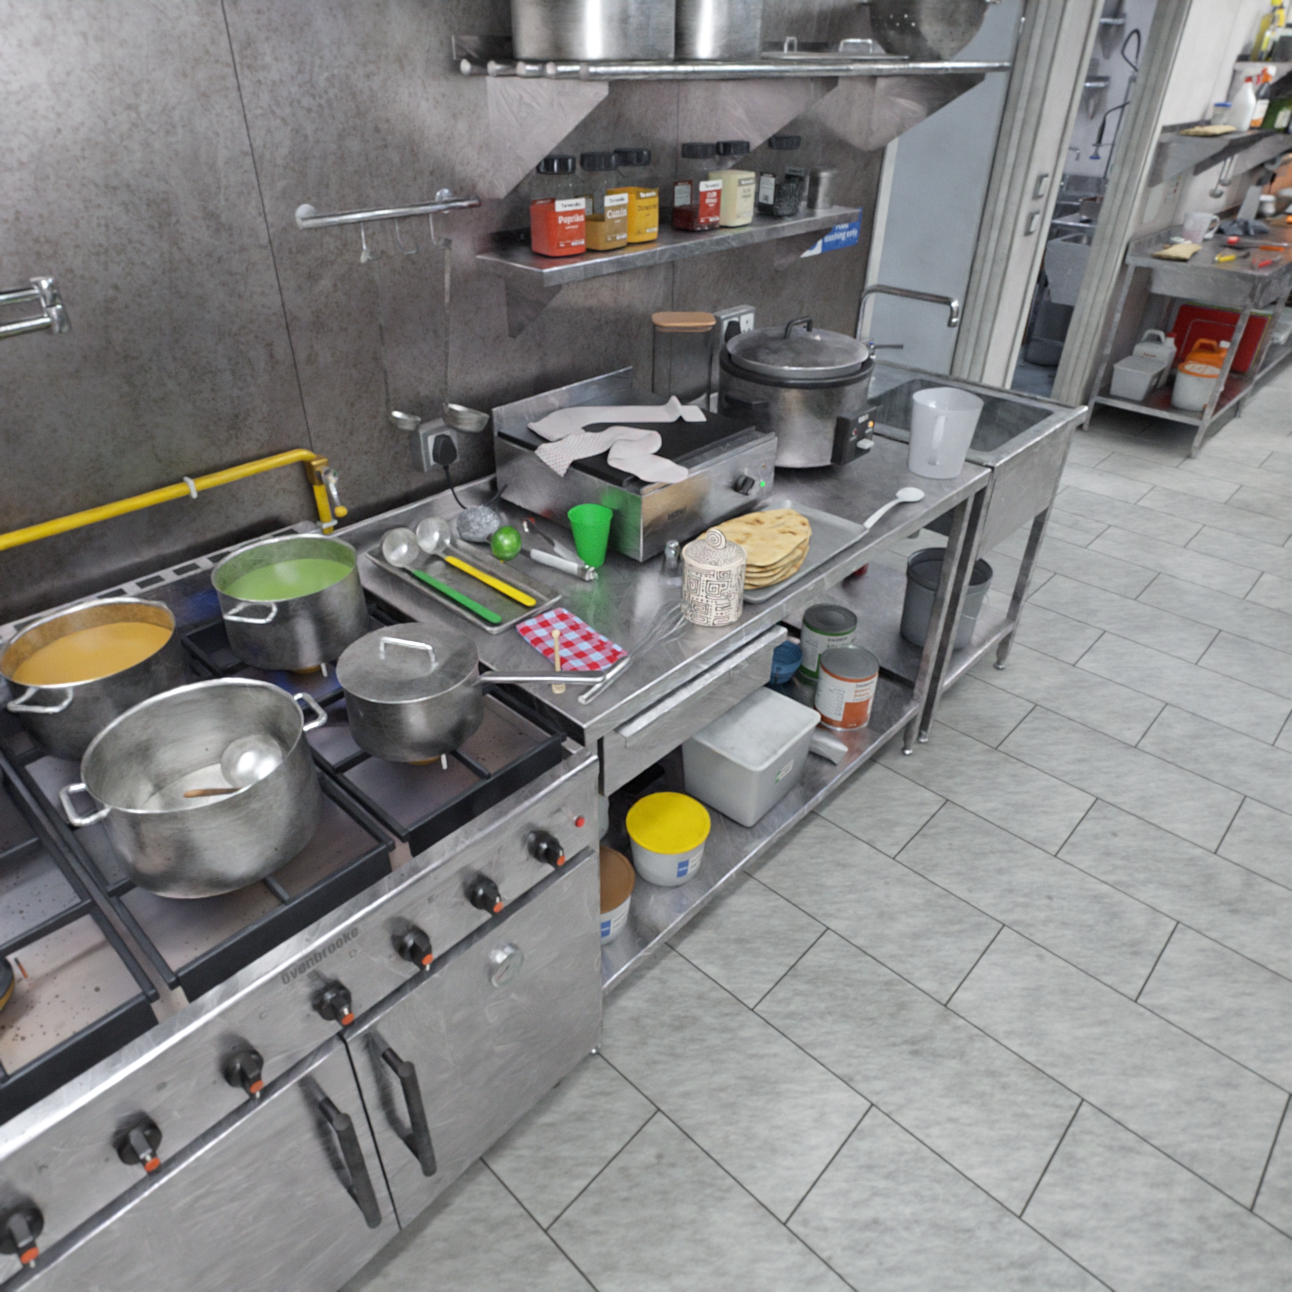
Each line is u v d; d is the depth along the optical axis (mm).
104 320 1324
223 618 1410
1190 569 3610
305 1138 1146
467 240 1718
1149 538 3836
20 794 1184
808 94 1914
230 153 1361
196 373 1449
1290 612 3341
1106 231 4370
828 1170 1664
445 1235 1567
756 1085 1799
